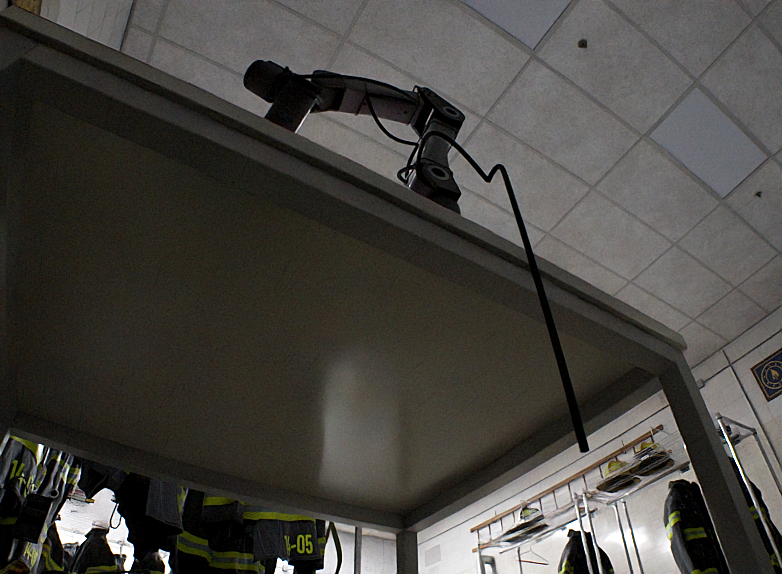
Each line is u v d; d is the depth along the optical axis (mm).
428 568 9524
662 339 870
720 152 4038
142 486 1689
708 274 5073
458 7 3272
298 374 927
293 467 1200
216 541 1424
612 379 954
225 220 678
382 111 995
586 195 4375
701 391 6042
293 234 697
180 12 3246
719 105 3718
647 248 4814
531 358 900
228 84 3644
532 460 1091
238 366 910
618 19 3294
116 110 512
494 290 713
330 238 703
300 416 1031
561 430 1032
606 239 4734
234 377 934
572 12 3276
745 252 4850
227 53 3475
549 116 3853
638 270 5025
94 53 514
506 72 3605
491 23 3345
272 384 950
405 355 888
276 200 602
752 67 3482
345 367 912
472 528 8800
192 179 631
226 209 665
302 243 709
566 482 7370
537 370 926
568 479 7360
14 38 474
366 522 1349
